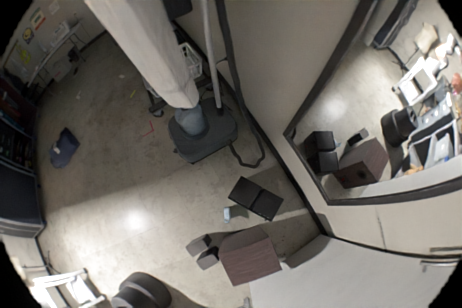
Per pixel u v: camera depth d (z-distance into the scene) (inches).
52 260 26.61
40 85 54.08
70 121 51.49
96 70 61.24
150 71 7.58
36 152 46.26
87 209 39.89
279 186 43.80
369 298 7.89
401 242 10.94
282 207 42.01
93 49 70.42
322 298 14.27
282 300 19.09
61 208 38.45
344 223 25.87
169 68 7.49
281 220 40.91
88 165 45.03
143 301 23.07
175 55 7.38
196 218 41.13
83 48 70.81
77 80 60.72
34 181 33.63
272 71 25.51
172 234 39.50
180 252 37.89
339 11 8.68
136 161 45.81
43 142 48.34
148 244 38.09
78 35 57.23
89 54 68.85
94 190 42.31
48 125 51.85
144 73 9.10
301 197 41.99
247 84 37.63
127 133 48.76
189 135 35.22
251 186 35.83
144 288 27.11
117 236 38.02
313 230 39.63
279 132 36.06
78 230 36.67
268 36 20.46
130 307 18.38
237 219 41.16
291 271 27.88
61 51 53.88
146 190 43.16
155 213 41.19
